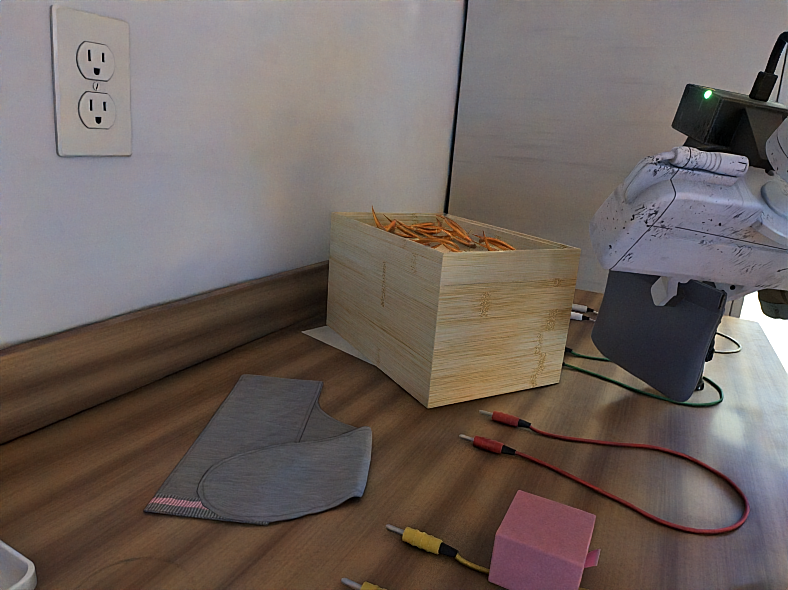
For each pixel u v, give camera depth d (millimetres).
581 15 999
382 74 859
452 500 384
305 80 690
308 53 684
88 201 457
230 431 442
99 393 470
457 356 516
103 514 338
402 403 525
